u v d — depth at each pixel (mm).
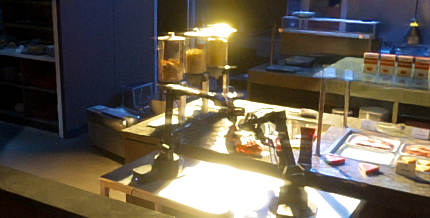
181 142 2530
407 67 2463
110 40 5911
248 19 8388
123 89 6053
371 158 2670
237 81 8681
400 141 2938
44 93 6059
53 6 5170
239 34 7832
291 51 5627
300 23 7176
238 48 8521
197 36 3103
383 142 2892
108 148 5003
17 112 6072
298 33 5540
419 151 2787
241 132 3062
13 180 1654
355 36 5190
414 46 7149
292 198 2046
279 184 2349
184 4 7472
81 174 4548
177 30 7634
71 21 5297
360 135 3029
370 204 2502
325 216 2043
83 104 5655
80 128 5652
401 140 2934
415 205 2203
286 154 2104
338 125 3161
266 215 2038
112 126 4888
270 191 2269
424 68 2424
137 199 3034
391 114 4822
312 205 2120
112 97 6102
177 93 2334
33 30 6361
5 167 1762
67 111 5443
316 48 5476
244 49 8547
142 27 6440
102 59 5833
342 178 2324
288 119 3305
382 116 4561
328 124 3177
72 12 5291
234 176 2429
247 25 8421
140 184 2286
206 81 3199
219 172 2474
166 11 7654
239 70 8683
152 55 6735
